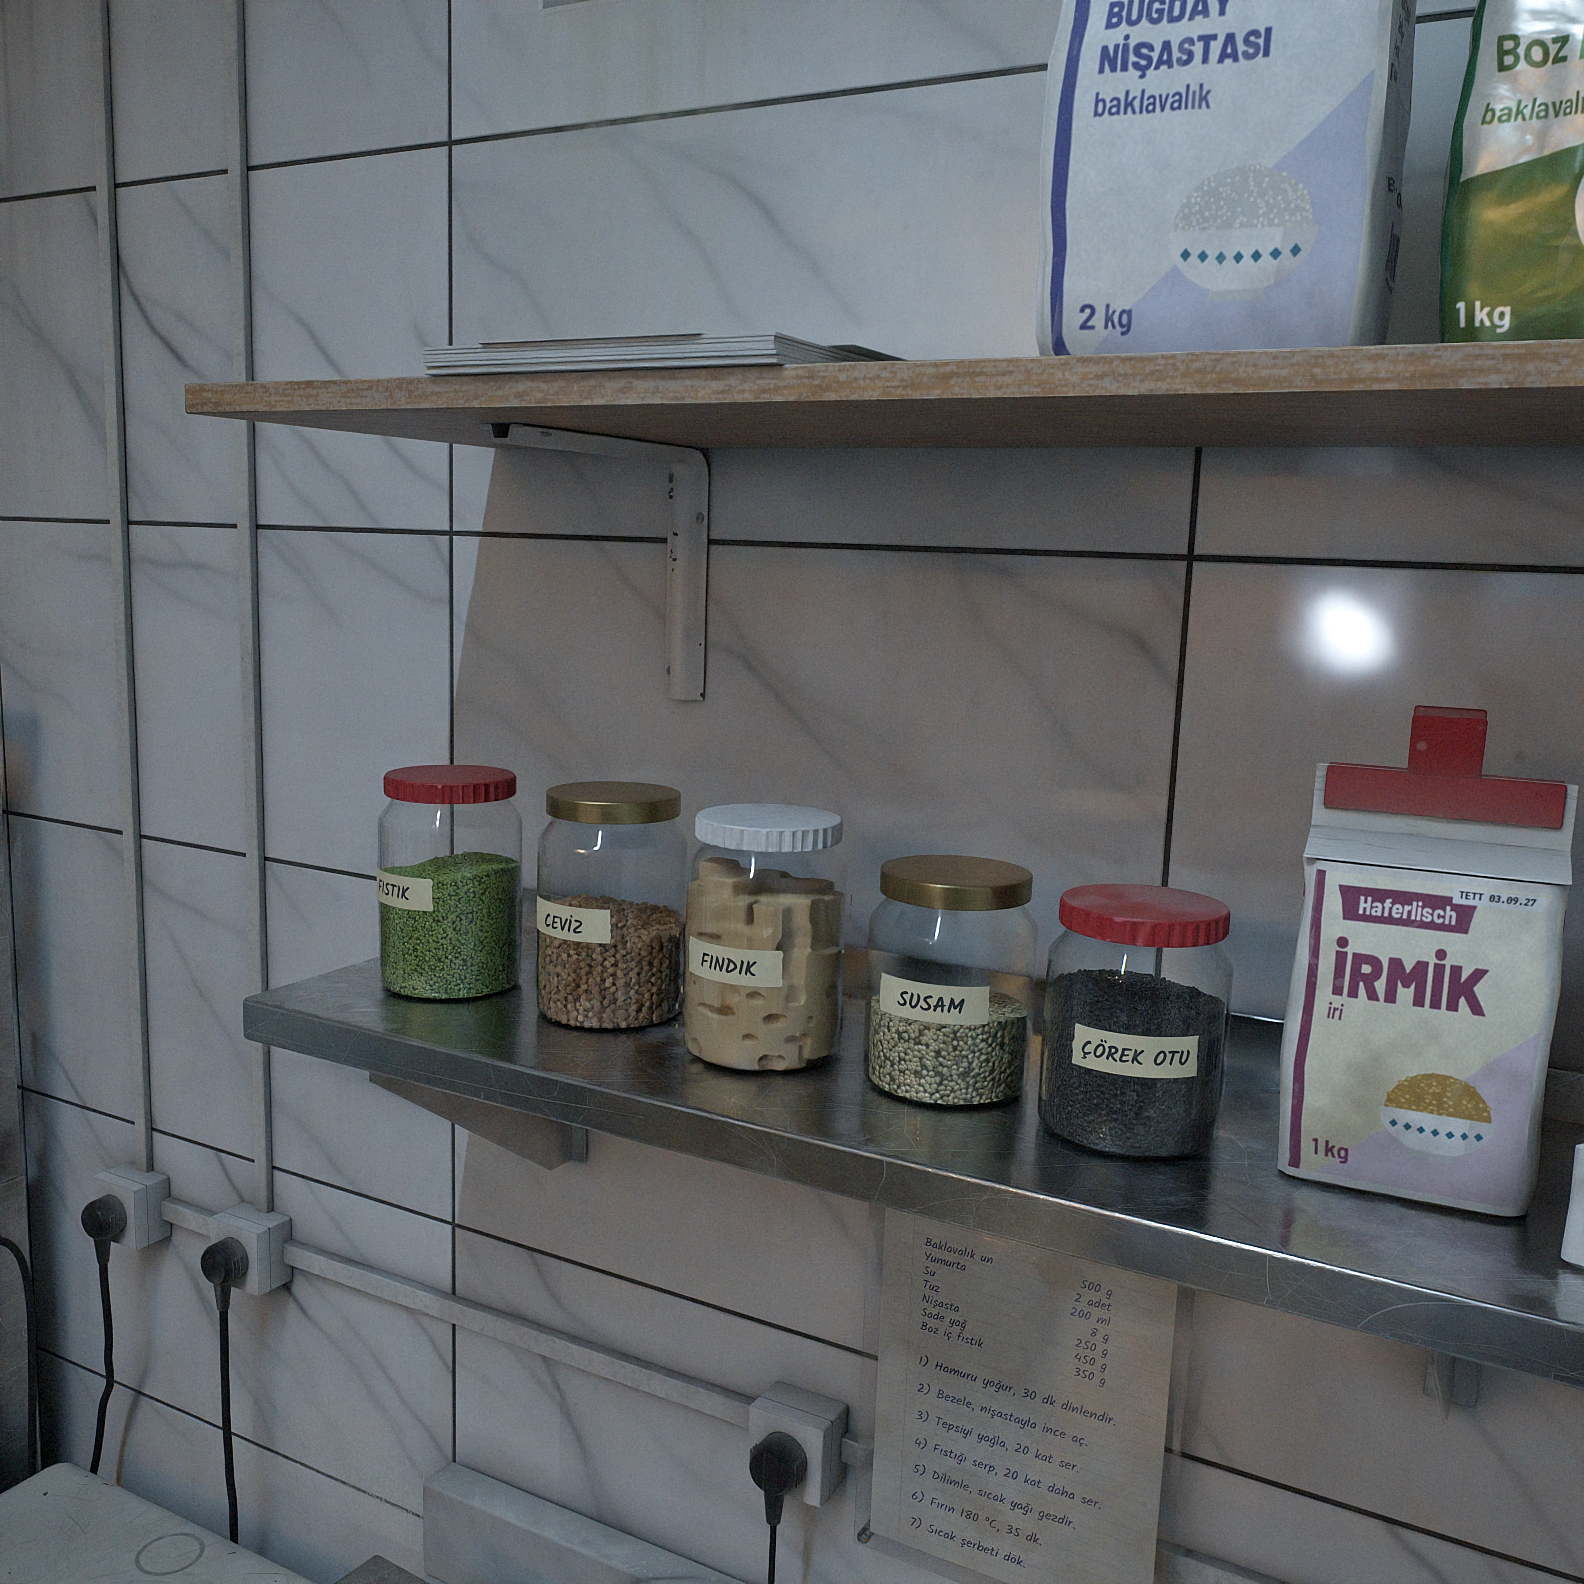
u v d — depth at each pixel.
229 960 1.419
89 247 1.385
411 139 1.189
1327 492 0.893
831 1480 1.130
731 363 0.731
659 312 1.099
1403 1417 0.943
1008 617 1.000
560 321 1.143
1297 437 0.827
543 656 1.192
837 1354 1.143
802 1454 1.116
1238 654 0.930
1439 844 0.750
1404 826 0.762
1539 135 0.654
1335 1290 0.683
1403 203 0.853
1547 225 0.654
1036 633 0.992
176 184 1.320
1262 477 0.910
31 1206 1.626
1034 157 0.951
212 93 1.285
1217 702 0.940
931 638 1.029
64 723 1.492
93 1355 1.607
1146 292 0.730
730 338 0.730
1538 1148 0.732
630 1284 1.233
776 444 1.026
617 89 1.092
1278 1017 0.948
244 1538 1.522
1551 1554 0.910
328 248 1.245
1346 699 0.903
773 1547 1.124
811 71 1.017
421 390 0.834
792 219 1.038
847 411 0.762
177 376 1.351
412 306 1.210
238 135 1.265
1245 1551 1.005
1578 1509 0.899
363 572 1.273
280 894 1.374
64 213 1.396
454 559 1.223
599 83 1.099
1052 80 0.736
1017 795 1.013
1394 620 0.884
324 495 1.283
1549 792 0.730
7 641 1.519
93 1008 1.529
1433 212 0.846
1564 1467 0.900
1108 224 0.731
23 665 1.511
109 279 1.364
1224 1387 0.997
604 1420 1.266
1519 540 0.847
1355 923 0.745
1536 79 0.654
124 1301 1.568
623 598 1.148
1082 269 0.740
